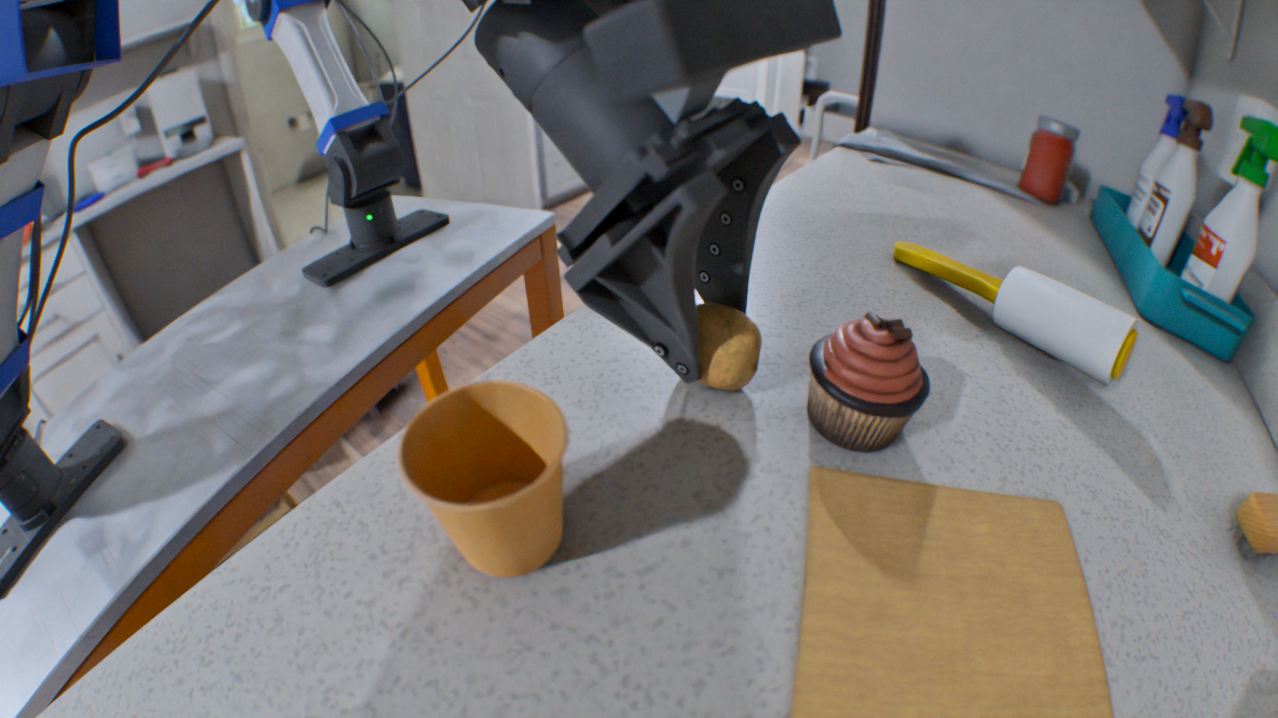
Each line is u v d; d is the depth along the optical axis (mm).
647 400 274
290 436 345
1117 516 185
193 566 270
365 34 3612
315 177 4086
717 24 121
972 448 235
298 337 433
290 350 417
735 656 163
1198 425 225
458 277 510
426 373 940
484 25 194
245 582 179
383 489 226
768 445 245
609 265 232
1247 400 238
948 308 347
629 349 310
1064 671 130
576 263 230
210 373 391
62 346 1042
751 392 277
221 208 1753
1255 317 251
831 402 229
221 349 422
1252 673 90
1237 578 132
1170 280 302
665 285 225
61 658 162
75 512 251
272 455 331
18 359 194
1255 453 193
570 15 189
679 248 187
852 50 4854
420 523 211
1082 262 435
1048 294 270
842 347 225
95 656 187
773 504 217
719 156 178
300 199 3572
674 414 265
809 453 240
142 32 1136
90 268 1066
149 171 1208
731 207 235
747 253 247
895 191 568
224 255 1846
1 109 97
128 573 222
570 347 313
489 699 151
